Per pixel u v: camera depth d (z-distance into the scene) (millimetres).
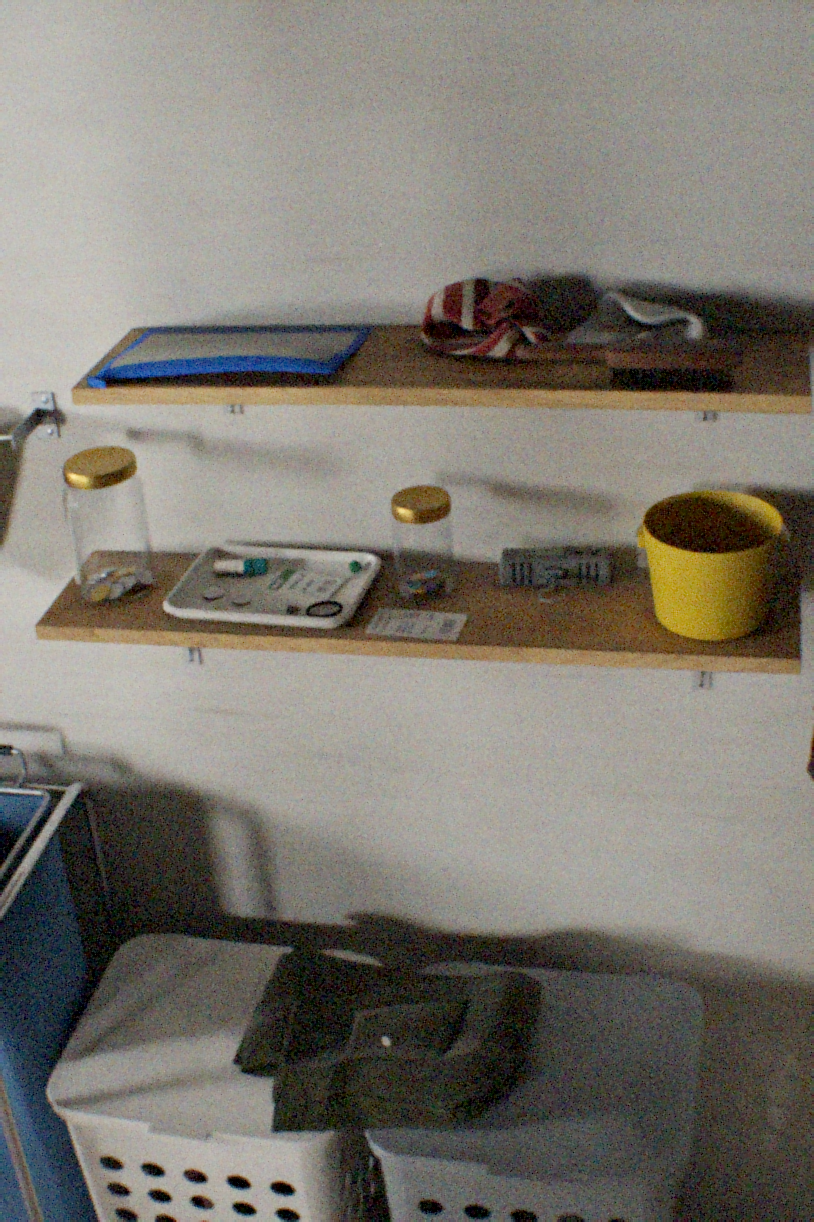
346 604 1922
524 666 2055
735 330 1785
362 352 1807
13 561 2149
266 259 1880
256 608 1930
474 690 2086
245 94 1794
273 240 1868
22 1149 2019
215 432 1998
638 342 1656
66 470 1917
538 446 1916
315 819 2235
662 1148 1874
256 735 2192
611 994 2117
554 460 1919
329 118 1787
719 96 1684
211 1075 2037
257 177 1836
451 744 2131
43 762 2295
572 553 1924
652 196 1751
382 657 2093
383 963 2328
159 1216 2612
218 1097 2002
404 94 1757
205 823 2280
